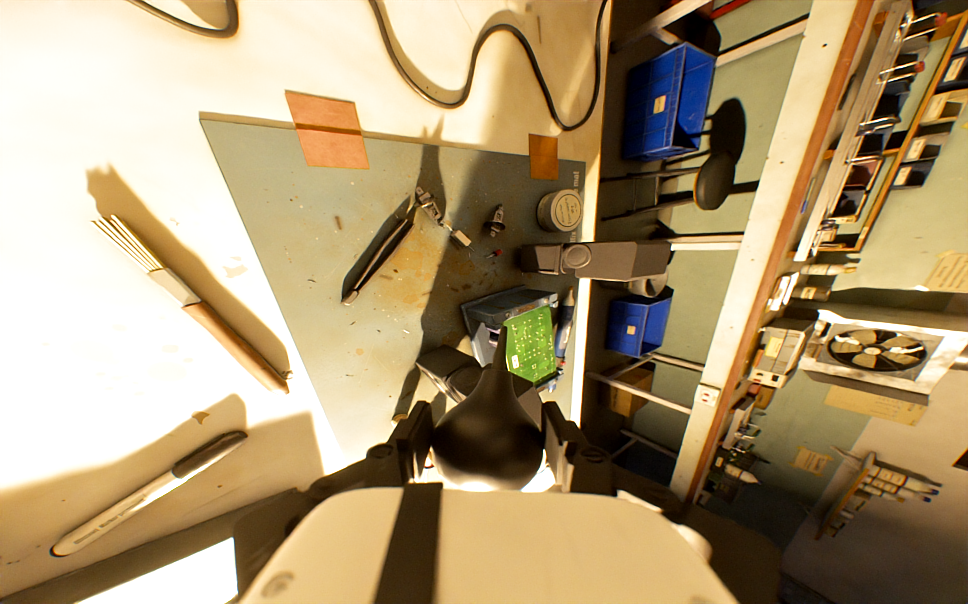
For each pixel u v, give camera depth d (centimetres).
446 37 25.1
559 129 34.8
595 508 7.7
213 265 21.4
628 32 137.9
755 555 7.5
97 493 21.8
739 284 125.2
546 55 30.9
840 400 163.4
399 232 27.9
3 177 15.6
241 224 21.5
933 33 105.2
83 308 18.5
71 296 18.1
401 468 11.6
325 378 28.4
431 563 6.0
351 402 30.7
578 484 9.4
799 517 198.2
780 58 140.1
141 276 19.5
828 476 178.8
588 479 9.6
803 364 150.5
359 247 26.4
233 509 27.6
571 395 55.8
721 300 191.3
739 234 173.3
